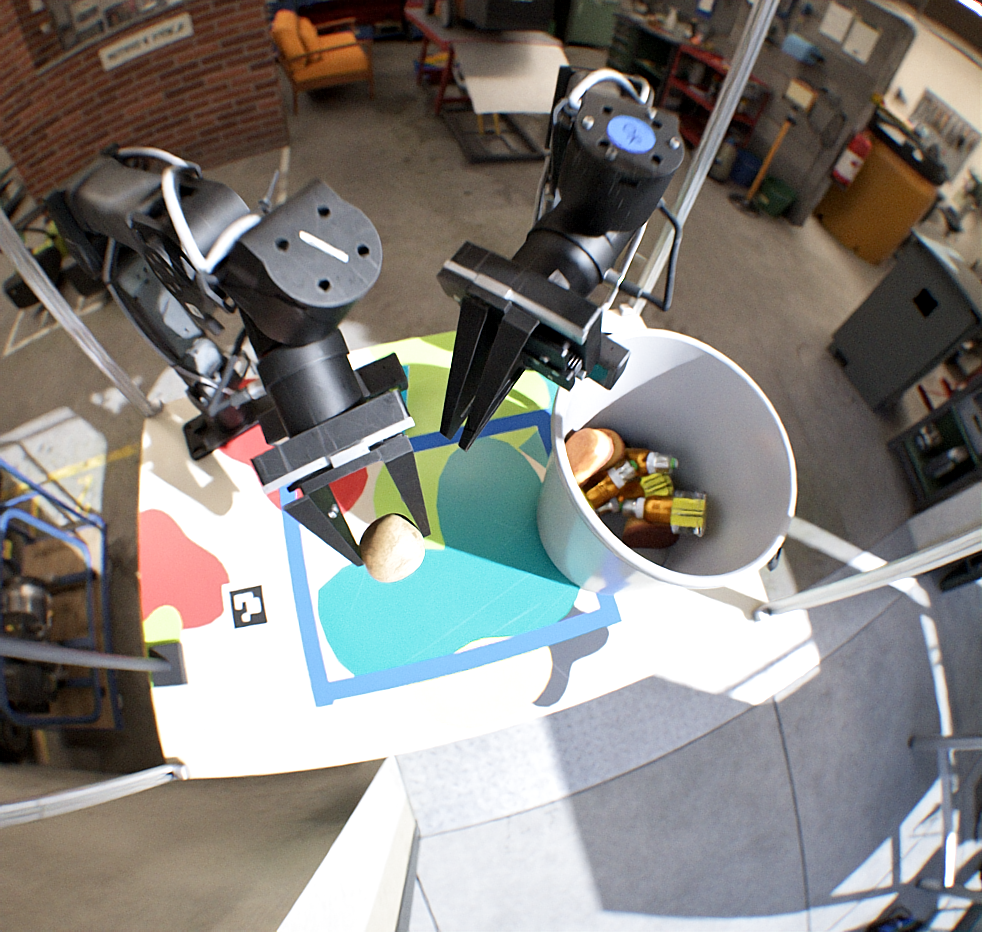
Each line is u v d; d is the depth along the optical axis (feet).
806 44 4.682
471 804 3.592
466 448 0.988
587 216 0.751
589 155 0.601
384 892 1.800
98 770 3.168
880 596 4.617
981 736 2.444
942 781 2.850
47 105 3.986
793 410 5.755
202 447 2.019
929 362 4.499
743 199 8.010
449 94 9.392
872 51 3.611
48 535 4.196
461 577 1.904
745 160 7.925
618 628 1.851
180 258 0.659
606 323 2.541
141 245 0.711
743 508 1.534
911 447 5.217
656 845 3.421
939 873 2.476
